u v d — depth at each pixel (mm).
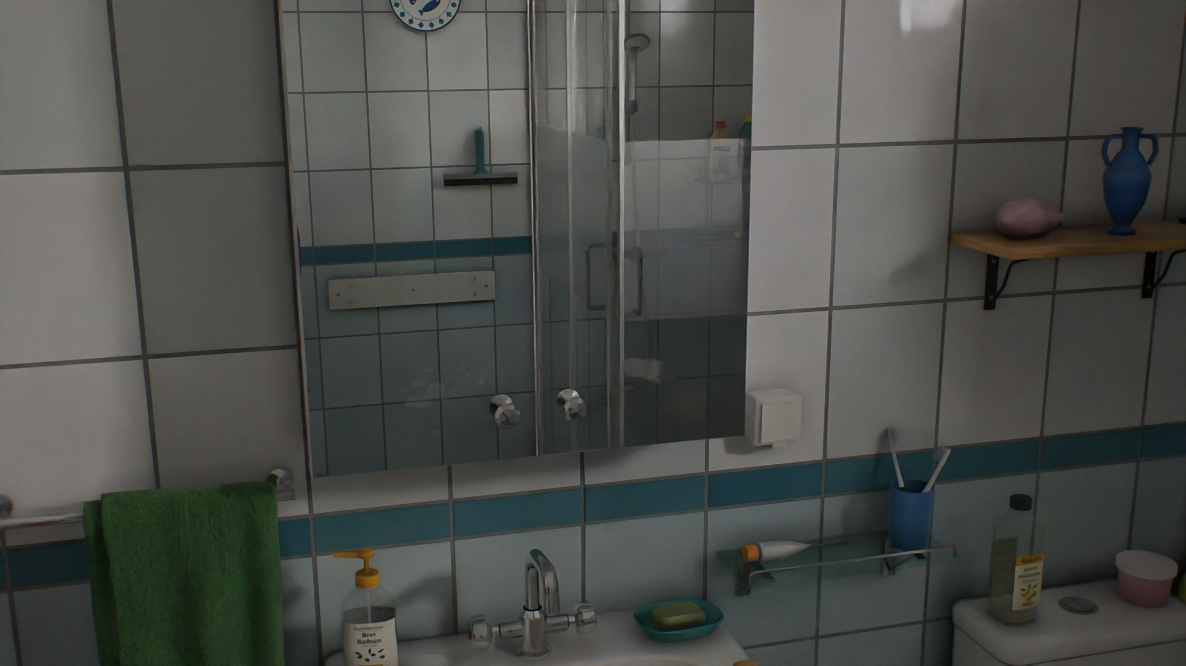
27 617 1612
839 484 1909
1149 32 1871
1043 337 1949
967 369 1924
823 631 1966
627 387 1603
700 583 1882
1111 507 2068
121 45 1482
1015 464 1992
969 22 1784
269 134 1553
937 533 1982
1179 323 2016
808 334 1832
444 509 1738
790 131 1747
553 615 1722
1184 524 2120
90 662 1649
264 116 1547
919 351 1892
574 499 1790
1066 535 2055
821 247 1804
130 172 1518
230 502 1564
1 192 1484
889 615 1994
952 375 1919
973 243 1796
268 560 1583
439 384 1531
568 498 1787
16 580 1597
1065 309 1948
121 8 1473
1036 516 2029
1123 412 2027
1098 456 2035
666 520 1840
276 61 1535
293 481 1668
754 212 1762
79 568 1616
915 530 1855
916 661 2031
